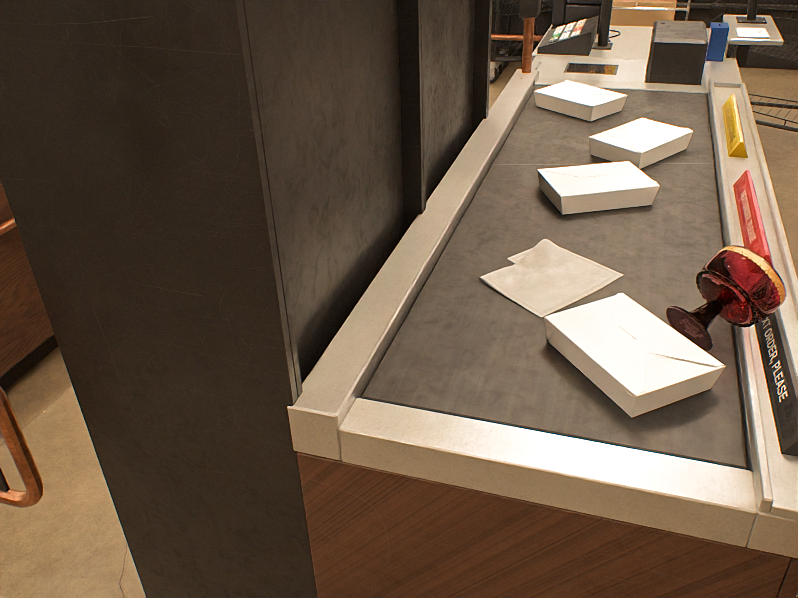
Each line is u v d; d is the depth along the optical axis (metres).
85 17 0.773
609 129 1.949
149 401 1.078
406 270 1.291
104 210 0.908
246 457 1.075
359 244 1.263
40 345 2.603
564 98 2.046
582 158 1.780
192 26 0.740
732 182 1.622
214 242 0.879
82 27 0.781
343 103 1.108
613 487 0.882
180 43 0.754
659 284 1.269
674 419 0.975
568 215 1.513
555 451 0.929
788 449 0.905
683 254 1.356
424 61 1.484
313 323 1.114
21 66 0.833
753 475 0.885
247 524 1.163
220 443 1.077
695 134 1.894
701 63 2.225
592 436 0.953
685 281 1.274
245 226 0.852
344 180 1.155
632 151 1.690
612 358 1.014
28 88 0.846
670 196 1.575
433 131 1.624
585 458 0.917
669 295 1.237
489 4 1.823
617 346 1.035
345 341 1.112
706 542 0.881
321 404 0.988
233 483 1.118
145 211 0.888
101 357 1.060
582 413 0.991
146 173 0.857
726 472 0.888
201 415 1.057
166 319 0.975
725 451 0.921
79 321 1.033
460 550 1.031
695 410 0.989
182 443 1.106
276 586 1.231
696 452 0.921
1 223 2.291
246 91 0.760
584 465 0.906
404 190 1.468
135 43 0.771
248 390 0.998
